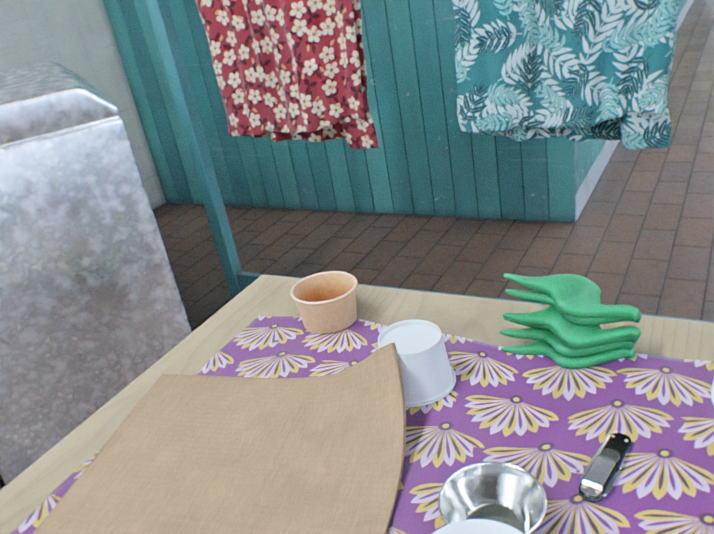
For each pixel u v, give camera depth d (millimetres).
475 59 1568
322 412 610
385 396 583
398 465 534
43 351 1688
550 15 1444
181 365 732
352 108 1803
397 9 2641
